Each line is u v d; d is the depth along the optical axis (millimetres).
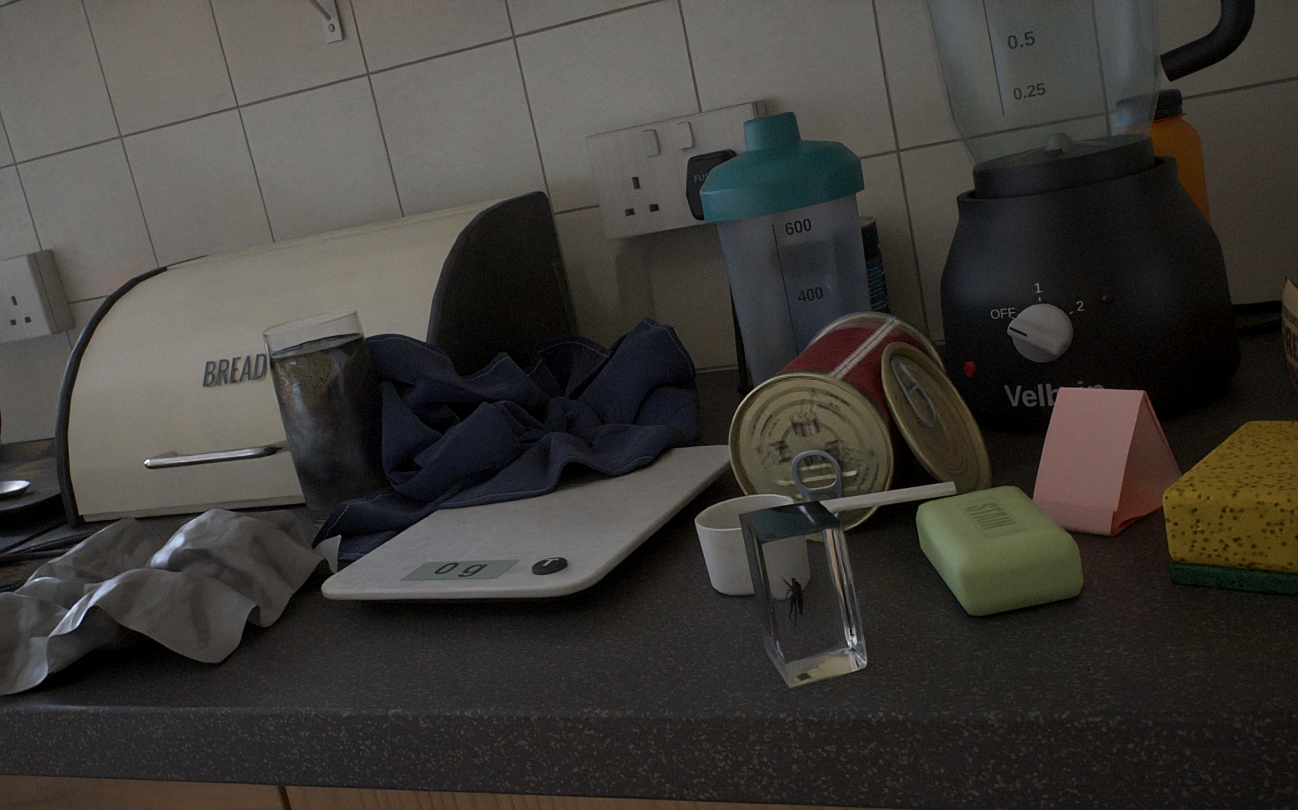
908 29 985
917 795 478
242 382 976
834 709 485
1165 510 521
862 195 1033
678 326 1128
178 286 1083
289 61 1211
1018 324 716
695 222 1059
